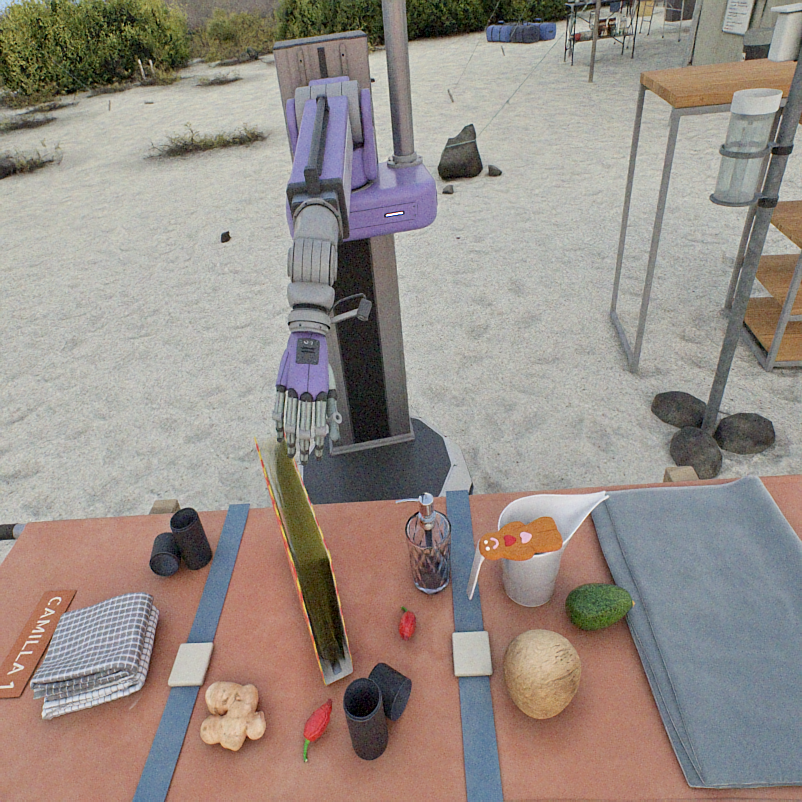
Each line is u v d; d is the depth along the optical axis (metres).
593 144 5.224
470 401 2.364
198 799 0.797
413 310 3.045
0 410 2.716
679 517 1.069
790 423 2.054
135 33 14.205
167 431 2.432
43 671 0.900
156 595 1.089
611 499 1.119
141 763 0.847
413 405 2.385
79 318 3.445
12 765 0.867
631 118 5.843
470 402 2.359
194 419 2.480
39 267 4.245
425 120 6.838
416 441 1.799
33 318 3.522
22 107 12.478
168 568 1.131
